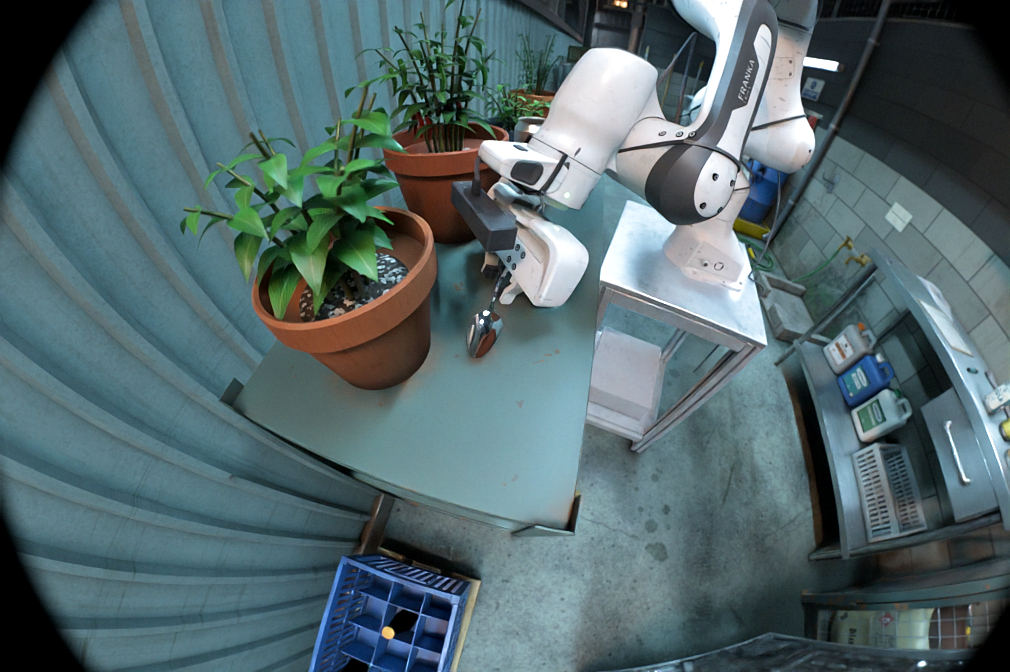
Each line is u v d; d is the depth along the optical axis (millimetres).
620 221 729
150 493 184
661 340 1469
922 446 681
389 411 290
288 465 452
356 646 521
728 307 560
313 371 309
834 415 982
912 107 641
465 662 626
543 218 342
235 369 325
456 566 822
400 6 373
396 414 289
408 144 420
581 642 682
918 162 712
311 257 166
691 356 1418
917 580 408
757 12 130
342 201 133
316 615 510
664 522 936
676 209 254
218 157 221
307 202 160
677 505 974
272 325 175
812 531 856
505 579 808
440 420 289
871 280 1120
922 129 626
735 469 1058
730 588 763
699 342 1480
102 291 129
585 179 277
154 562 166
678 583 794
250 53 191
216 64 161
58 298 86
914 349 825
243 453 346
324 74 313
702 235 554
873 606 395
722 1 141
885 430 781
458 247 464
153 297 190
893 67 660
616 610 748
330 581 586
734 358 567
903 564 554
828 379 1109
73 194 79
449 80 652
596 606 758
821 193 1576
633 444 1101
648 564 843
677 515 950
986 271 424
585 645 676
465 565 827
